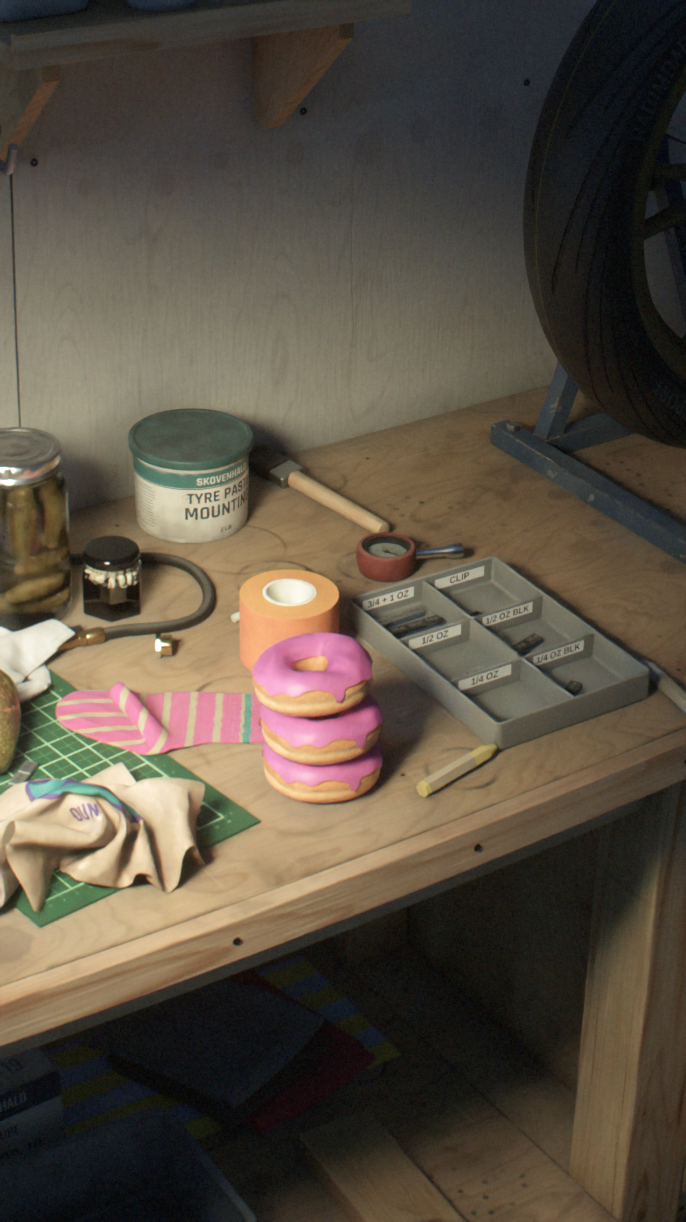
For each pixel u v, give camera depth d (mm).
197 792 1621
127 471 2182
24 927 1502
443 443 2352
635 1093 2003
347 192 2262
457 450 2337
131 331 2139
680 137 2259
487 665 1904
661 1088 2028
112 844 1539
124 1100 2187
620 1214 2058
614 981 1998
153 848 1592
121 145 2074
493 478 2276
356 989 2409
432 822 1671
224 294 2199
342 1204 2044
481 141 2357
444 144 2326
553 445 2324
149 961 1493
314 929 1589
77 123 2036
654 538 2142
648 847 1919
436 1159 2137
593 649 1926
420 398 2405
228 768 1727
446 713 1829
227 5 1880
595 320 1994
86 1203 2004
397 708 1832
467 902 2372
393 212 2308
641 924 1947
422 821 1672
